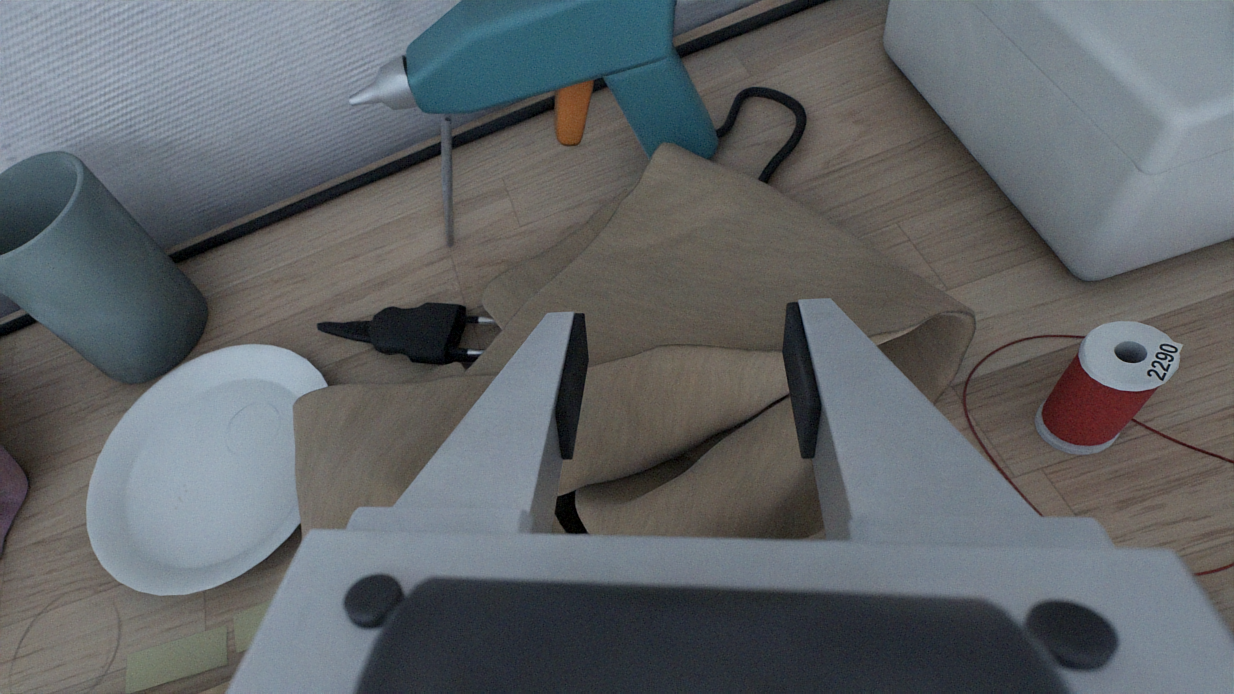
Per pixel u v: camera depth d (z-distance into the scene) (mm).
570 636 50
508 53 318
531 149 421
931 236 324
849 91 375
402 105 341
